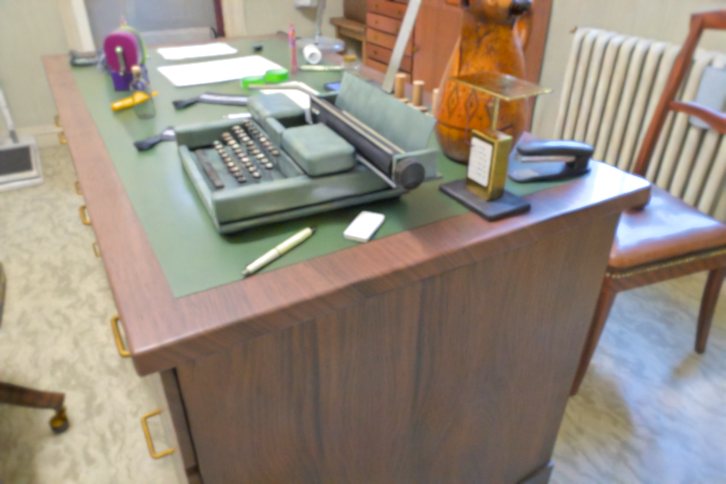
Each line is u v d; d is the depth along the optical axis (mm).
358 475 853
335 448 790
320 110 855
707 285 1490
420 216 763
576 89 2315
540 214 771
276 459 733
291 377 675
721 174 1897
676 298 1878
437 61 2670
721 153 1868
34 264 2043
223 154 833
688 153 1969
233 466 696
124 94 1276
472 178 792
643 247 1310
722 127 1441
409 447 892
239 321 570
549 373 1024
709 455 1330
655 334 1715
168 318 569
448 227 738
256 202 699
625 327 1744
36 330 1719
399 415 834
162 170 897
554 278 879
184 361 556
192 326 558
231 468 696
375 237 713
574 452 1336
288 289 614
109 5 4499
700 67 1860
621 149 2263
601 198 816
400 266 658
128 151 968
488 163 753
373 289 648
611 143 2234
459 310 788
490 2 796
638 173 1668
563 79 2586
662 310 1820
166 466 1297
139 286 618
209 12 5489
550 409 1099
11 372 1561
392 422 833
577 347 1033
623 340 1690
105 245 694
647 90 2055
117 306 589
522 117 883
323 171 723
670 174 2074
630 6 2208
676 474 1284
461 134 880
